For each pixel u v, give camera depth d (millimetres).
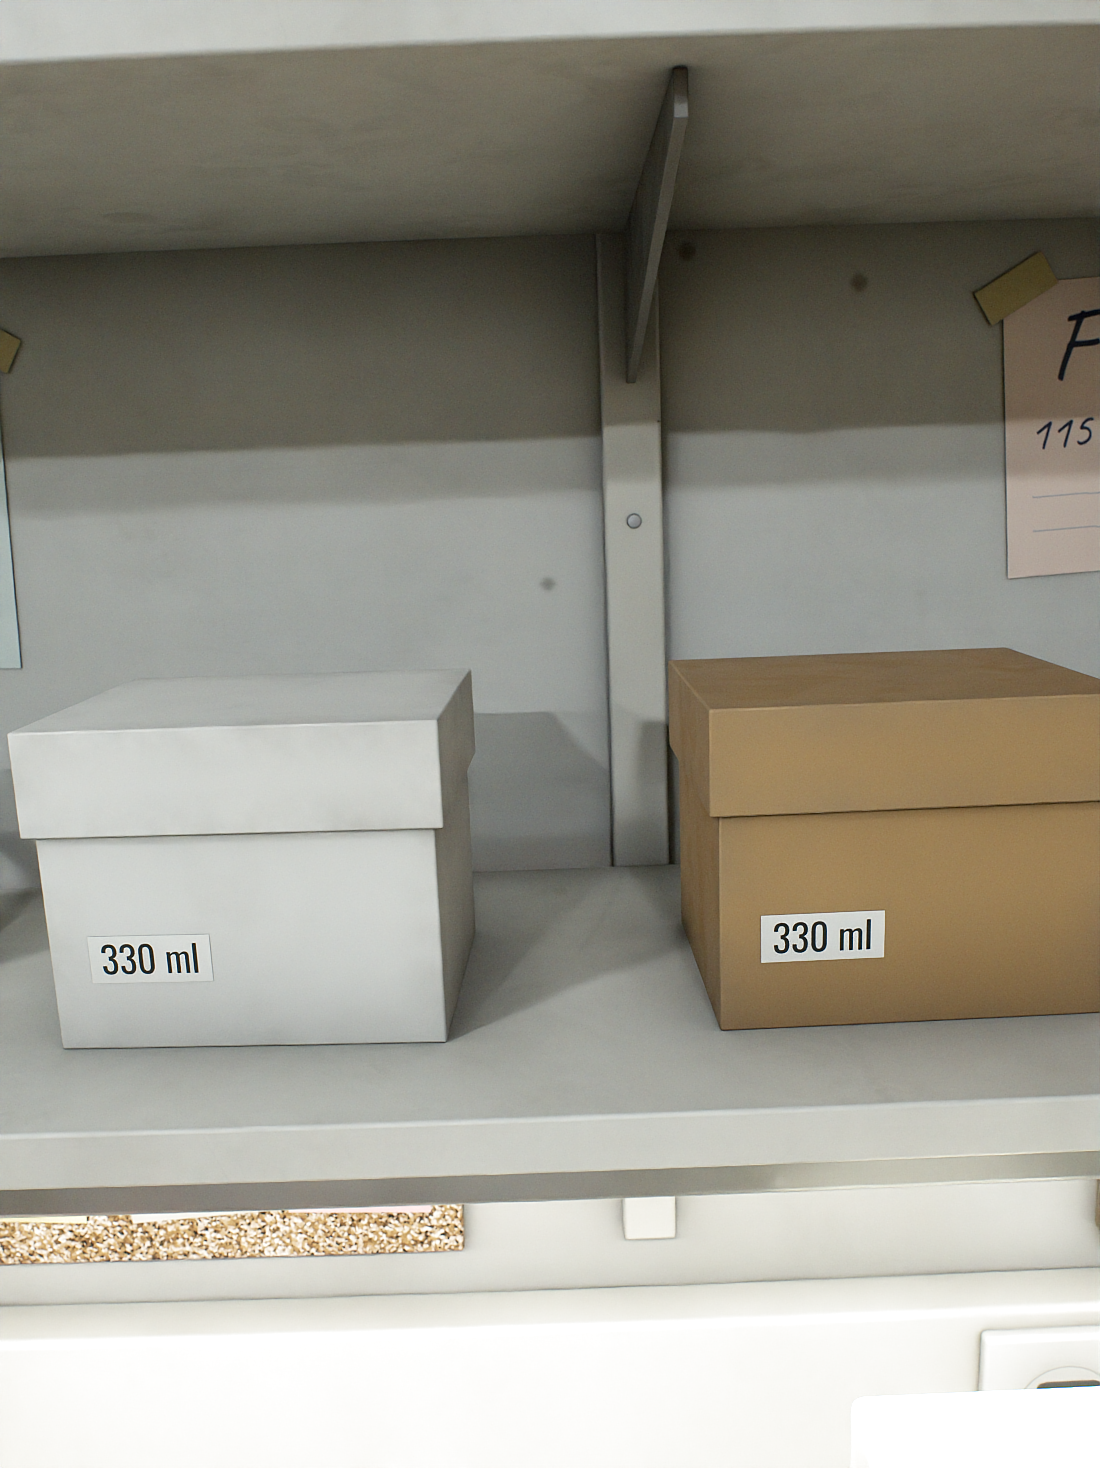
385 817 383
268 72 309
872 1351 615
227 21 293
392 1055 395
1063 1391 367
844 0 293
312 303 544
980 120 374
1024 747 382
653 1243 640
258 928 396
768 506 563
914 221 522
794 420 555
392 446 556
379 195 443
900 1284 633
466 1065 386
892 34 298
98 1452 625
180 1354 613
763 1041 395
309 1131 352
